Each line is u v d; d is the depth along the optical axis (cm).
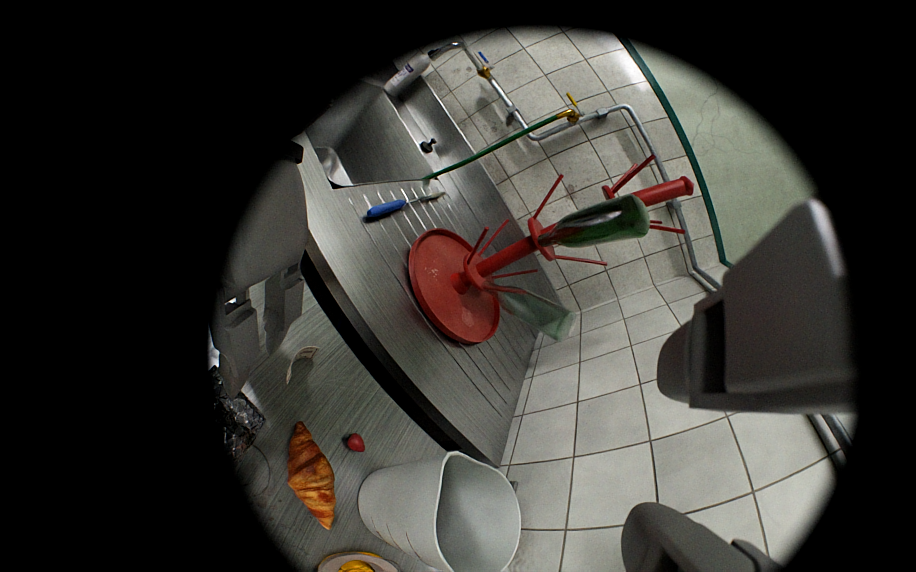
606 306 87.6
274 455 15.4
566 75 42.9
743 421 30.7
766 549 14.4
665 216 67.8
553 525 34.9
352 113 41.2
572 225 44.1
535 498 41.2
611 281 86.0
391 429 33.4
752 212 56.7
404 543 17.1
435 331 47.1
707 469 29.1
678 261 76.0
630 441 41.6
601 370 61.8
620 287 86.7
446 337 50.0
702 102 38.4
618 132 53.7
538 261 84.3
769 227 57.1
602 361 64.5
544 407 61.4
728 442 30.0
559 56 38.0
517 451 53.5
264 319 17.9
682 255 74.3
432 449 39.4
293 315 12.3
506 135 59.5
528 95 49.3
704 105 38.9
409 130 50.7
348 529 20.0
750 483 22.8
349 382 29.1
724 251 69.2
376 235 37.4
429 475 19.3
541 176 67.6
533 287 90.5
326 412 24.3
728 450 29.1
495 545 23.4
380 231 38.5
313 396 23.1
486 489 27.5
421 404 41.8
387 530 18.6
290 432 18.5
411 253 43.9
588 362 67.2
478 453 48.4
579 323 87.4
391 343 36.4
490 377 59.9
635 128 51.5
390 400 35.1
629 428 44.1
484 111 53.9
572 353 74.5
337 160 53.7
